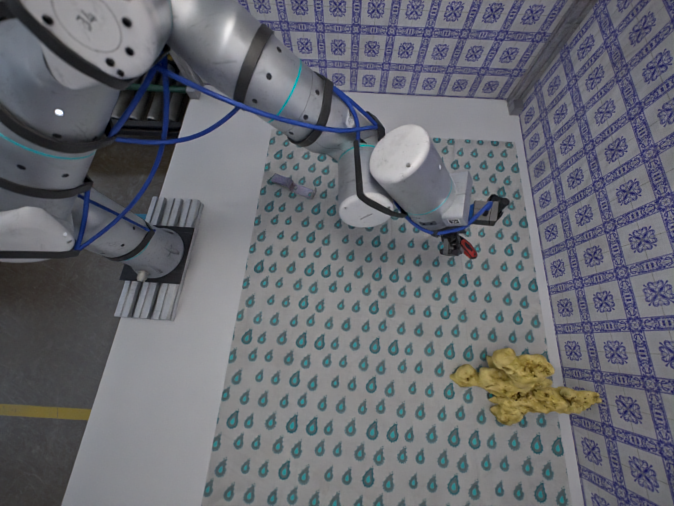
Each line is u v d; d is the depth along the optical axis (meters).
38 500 1.245
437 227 0.507
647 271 0.549
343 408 0.718
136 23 0.243
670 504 0.486
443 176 0.418
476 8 0.774
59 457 1.297
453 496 0.657
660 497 0.502
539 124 0.902
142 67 0.271
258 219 0.891
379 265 0.840
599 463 0.621
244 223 0.888
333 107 0.418
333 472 0.674
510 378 0.640
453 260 0.844
